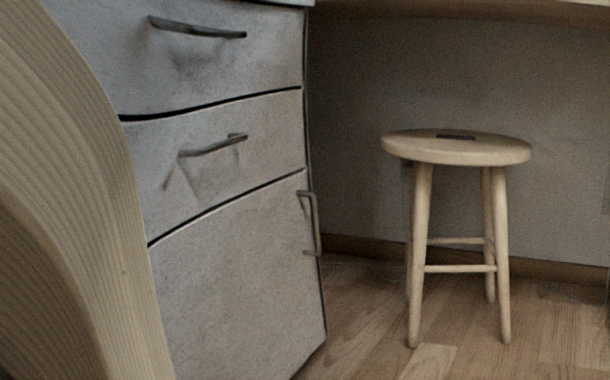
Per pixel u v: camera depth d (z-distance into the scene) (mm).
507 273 1141
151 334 297
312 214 927
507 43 1305
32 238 220
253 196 735
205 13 535
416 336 1151
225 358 718
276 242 819
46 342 252
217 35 518
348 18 1261
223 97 607
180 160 550
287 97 775
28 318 245
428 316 1310
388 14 1165
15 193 213
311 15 1072
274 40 691
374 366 1085
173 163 538
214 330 684
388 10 1050
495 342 1219
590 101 1349
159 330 305
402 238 1601
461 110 1400
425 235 1064
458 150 952
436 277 1542
